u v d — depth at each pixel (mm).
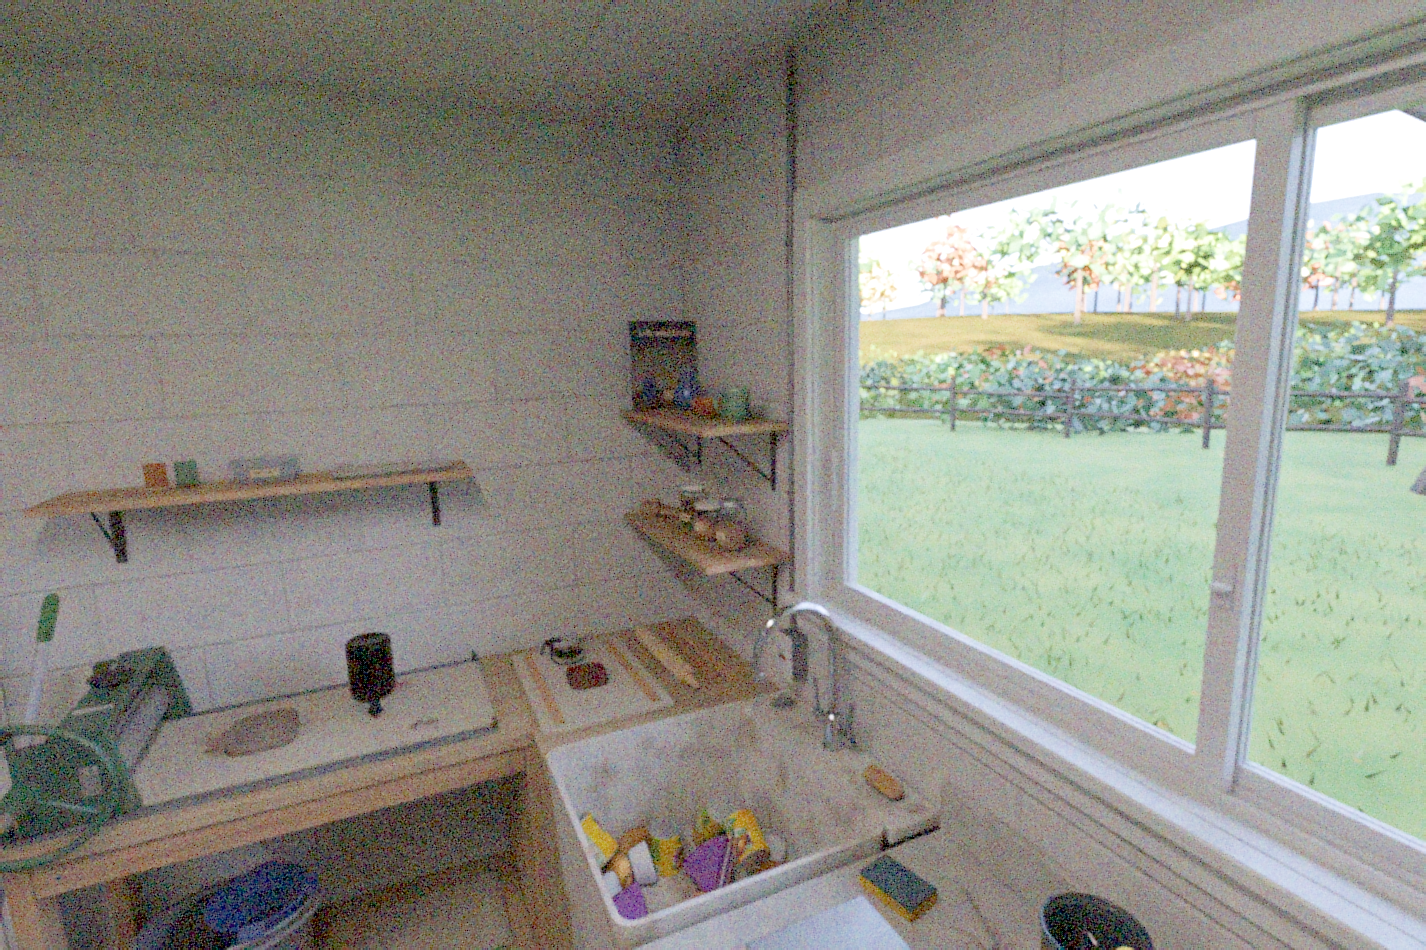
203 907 1827
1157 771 1025
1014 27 1073
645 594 2418
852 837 1441
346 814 1616
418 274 1982
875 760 1564
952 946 1108
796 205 1629
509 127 2026
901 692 1452
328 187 1862
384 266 1943
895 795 1404
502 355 2108
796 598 1765
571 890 1548
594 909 1297
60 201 1644
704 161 2085
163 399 1779
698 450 2314
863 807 1406
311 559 1971
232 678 1931
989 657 1309
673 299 2308
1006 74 1094
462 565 2147
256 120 1777
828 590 1768
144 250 1721
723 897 1196
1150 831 979
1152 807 948
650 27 1505
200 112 1728
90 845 1409
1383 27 680
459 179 1991
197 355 1795
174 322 1766
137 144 1687
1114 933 972
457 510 2117
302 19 1432
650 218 2237
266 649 1956
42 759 1382
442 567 2123
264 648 1954
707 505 1953
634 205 2210
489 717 1810
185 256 1756
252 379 1852
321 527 1970
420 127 1932
